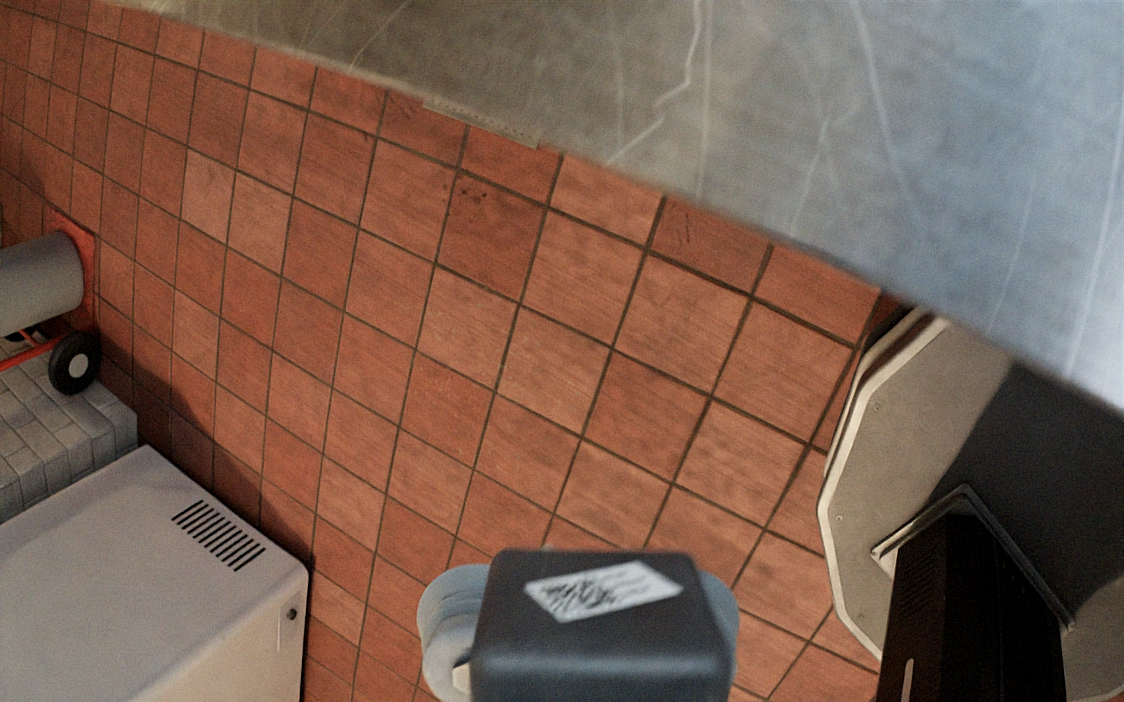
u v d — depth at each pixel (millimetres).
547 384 1203
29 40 1570
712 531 1161
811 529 1089
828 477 785
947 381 700
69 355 1627
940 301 92
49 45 1532
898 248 92
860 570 797
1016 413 676
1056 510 681
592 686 86
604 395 1168
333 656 1691
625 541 1232
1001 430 688
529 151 1098
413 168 1186
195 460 1682
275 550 1550
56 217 1675
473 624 164
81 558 1322
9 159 1747
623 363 1138
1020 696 513
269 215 1345
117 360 1721
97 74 1468
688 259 1049
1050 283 85
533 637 90
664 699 86
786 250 988
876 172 91
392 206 1224
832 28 87
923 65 84
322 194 1278
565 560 114
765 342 1038
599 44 101
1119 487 642
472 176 1150
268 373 1471
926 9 81
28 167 1704
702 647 88
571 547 1281
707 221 1022
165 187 1455
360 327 1328
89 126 1528
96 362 1725
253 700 1519
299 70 1223
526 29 104
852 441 761
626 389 1149
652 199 1044
